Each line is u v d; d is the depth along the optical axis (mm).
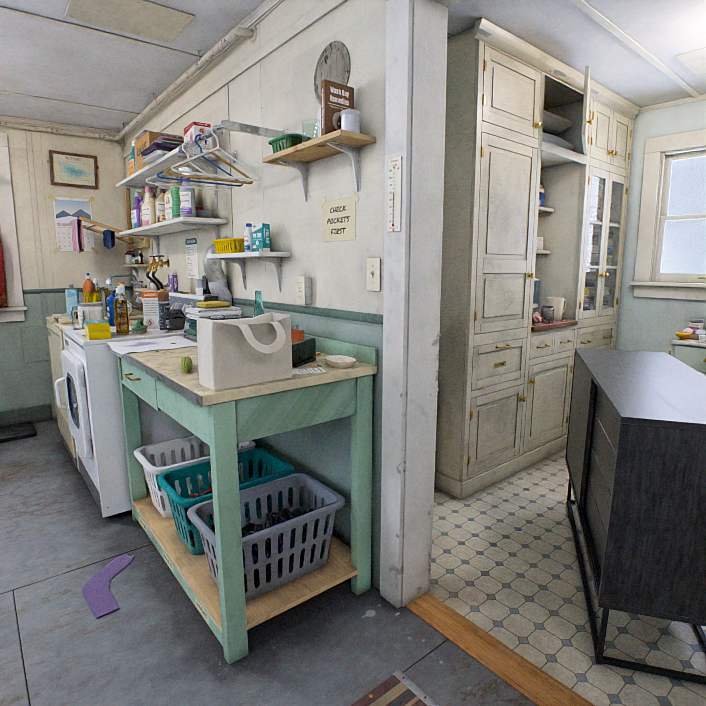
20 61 2490
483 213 2353
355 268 1733
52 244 3717
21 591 1788
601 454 1672
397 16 1413
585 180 2969
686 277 3208
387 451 1674
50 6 1960
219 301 2389
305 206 1939
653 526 1311
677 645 1525
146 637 1577
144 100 3160
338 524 2006
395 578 1716
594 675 1420
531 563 1990
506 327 2617
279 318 1511
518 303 2664
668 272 3306
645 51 2372
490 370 2586
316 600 1773
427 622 1655
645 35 2218
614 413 1505
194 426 1460
